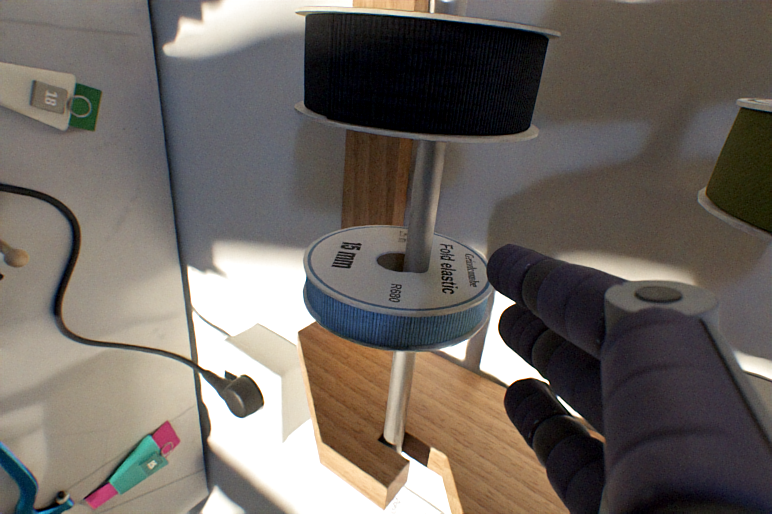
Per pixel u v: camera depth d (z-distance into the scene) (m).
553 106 0.230
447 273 0.204
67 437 0.454
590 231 0.238
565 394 0.104
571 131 0.229
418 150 0.182
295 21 0.313
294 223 0.377
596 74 0.215
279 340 0.434
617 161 0.220
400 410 0.237
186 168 0.450
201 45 0.380
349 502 0.458
